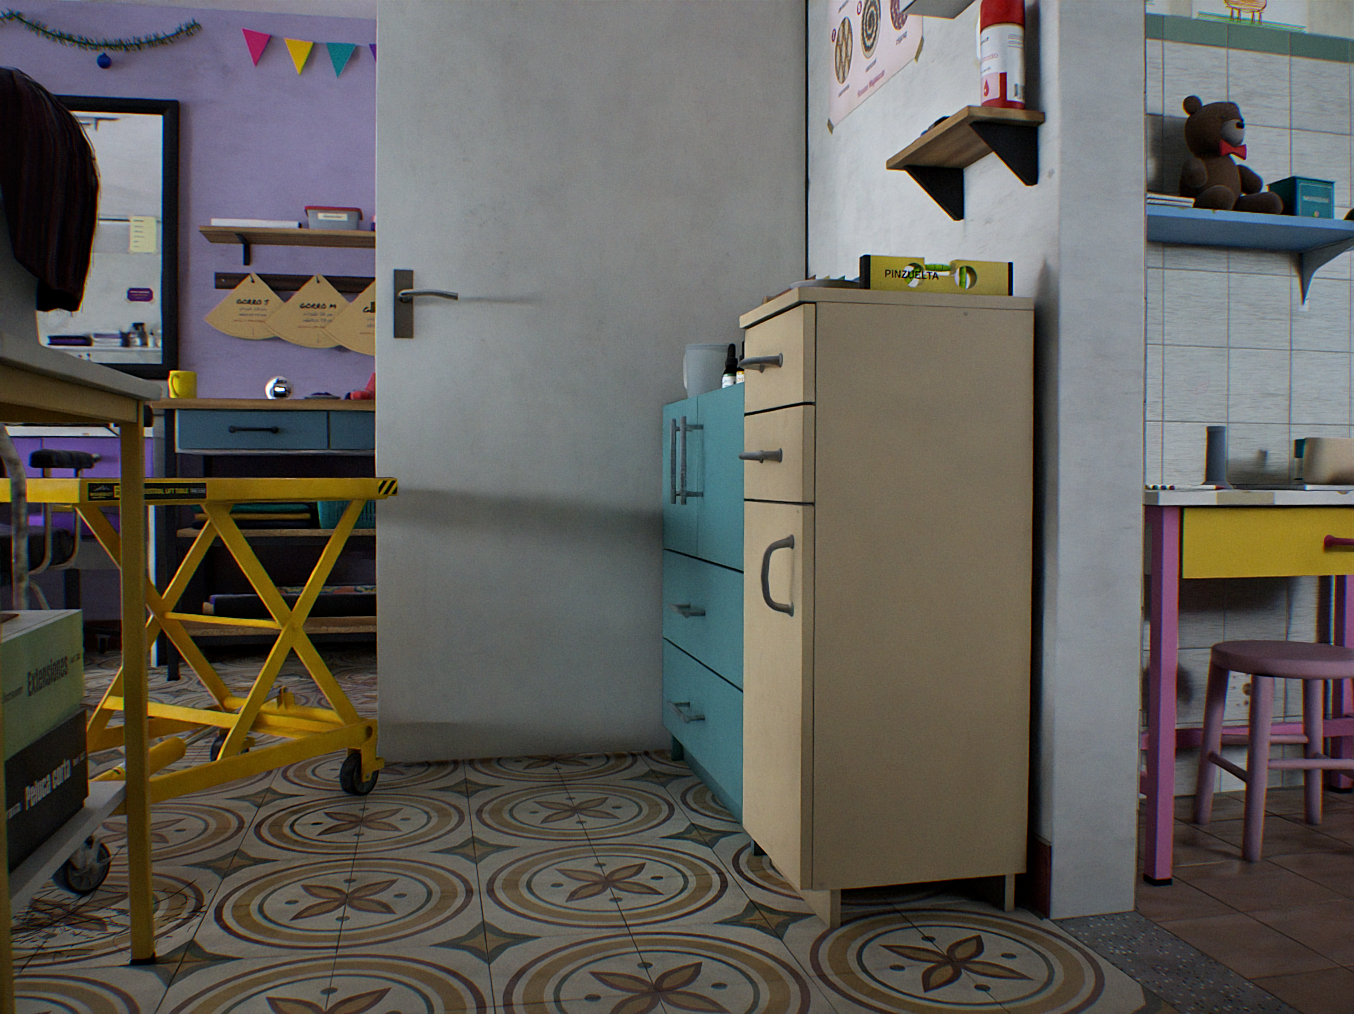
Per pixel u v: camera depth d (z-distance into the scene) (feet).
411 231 8.143
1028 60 5.518
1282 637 7.526
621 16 8.421
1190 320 7.310
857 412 5.196
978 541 5.341
